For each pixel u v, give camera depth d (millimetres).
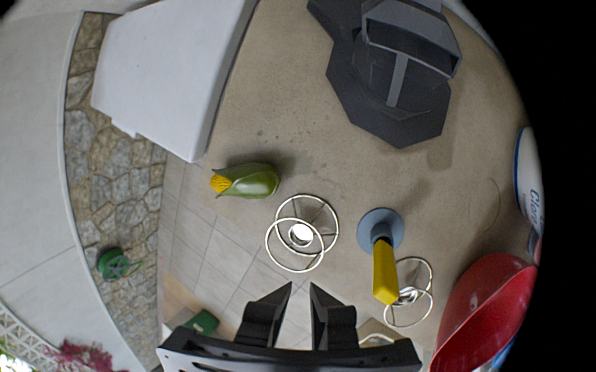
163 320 3692
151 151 1610
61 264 1254
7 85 301
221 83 428
